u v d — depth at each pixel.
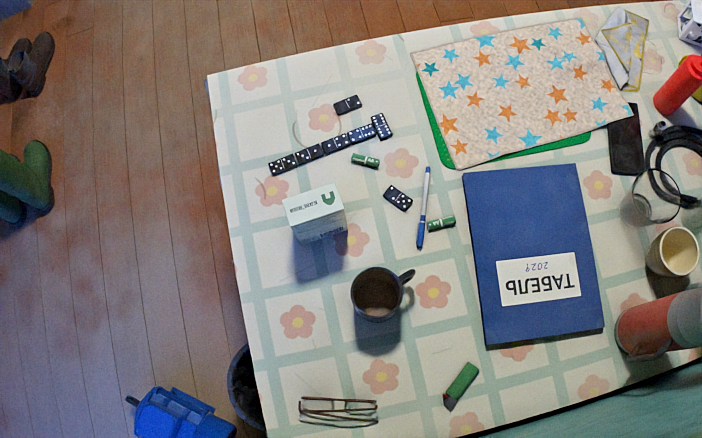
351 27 1.943
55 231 1.774
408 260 0.958
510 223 0.953
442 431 0.881
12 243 1.767
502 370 0.904
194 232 1.760
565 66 1.035
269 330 0.933
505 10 1.951
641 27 1.073
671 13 1.087
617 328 0.898
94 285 1.721
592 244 0.956
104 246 1.755
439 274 0.950
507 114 1.019
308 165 1.008
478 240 0.947
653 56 1.056
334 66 1.060
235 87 1.054
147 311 1.696
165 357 1.657
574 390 0.890
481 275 0.931
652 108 1.024
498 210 0.960
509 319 0.910
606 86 1.034
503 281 0.927
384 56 1.063
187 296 1.706
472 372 0.894
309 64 1.063
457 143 1.006
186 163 1.823
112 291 1.715
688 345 0.693
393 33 1.932
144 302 1.704
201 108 1.875
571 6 1.955
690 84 0.893
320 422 0.890
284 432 0.887
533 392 0.892
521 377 0.900
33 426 1.594
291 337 0.929
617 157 0.987
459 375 0.895
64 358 1.658
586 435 0.660
